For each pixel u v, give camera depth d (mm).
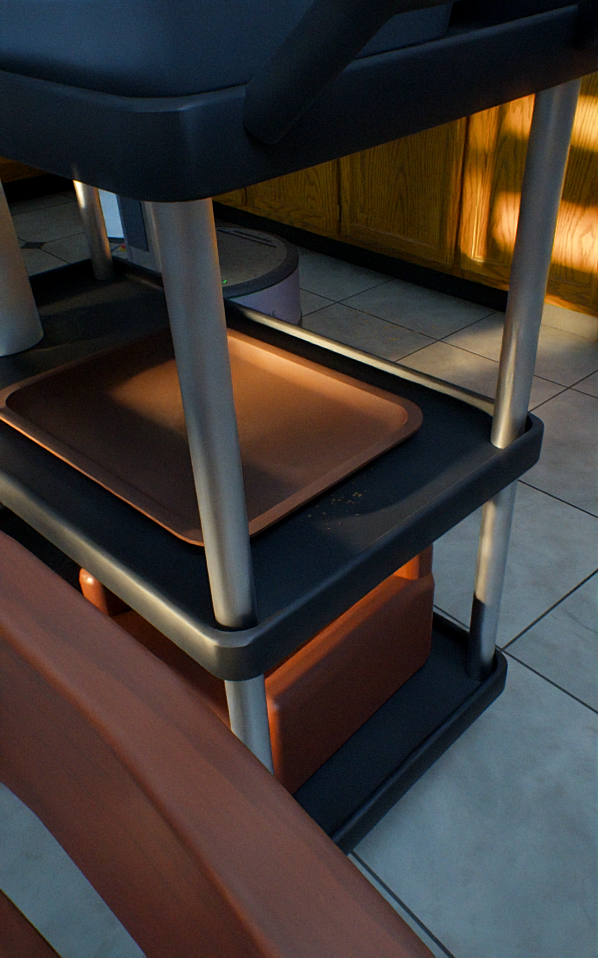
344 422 846
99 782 139
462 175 2120
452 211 2166
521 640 1259
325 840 108
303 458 792
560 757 1088
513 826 1011
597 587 1351
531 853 984
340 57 356
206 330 444
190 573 662
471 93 500
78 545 681
